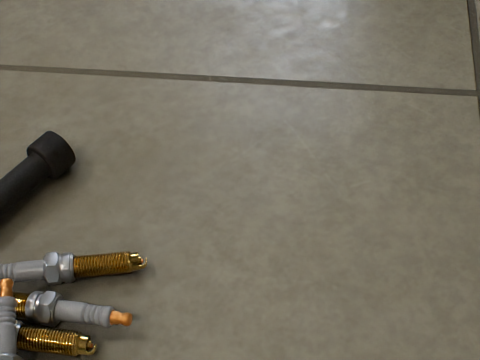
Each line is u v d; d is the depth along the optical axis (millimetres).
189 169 399
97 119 425
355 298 345
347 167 395
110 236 373
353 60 449
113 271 351
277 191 387
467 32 461
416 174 390
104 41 468
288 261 359
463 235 365
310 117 420
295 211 378
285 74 443
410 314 339
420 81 435
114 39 469
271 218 376
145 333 337
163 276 356
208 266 359
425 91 429
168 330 338
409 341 330
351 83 436
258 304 345
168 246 367
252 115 422
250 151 405
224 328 338
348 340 331
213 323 339
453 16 471
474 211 374
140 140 413
